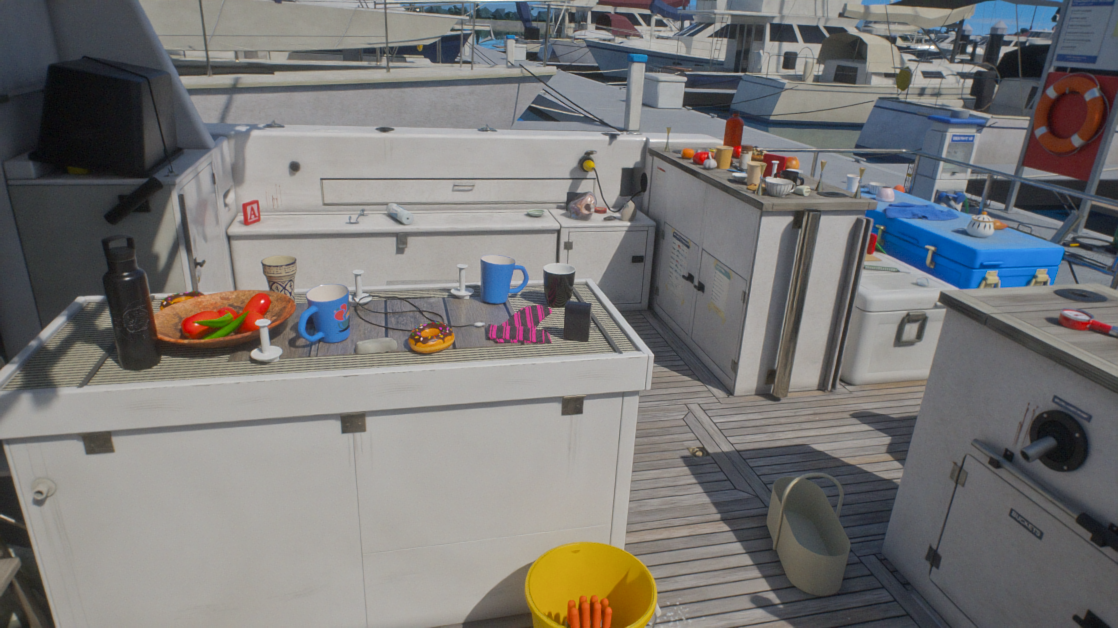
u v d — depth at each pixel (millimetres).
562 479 1689
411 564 1678
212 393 1390
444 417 1552
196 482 1471
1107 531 1402
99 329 1595
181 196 2464
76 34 2735
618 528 1787
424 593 1719
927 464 1903
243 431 1454
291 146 3395
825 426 2770
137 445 1412
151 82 2483
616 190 3868
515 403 1581
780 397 2908
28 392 1314
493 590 1767
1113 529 1411
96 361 1452
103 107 2350
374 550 1638
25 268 2424
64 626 1523
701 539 2119
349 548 1620
